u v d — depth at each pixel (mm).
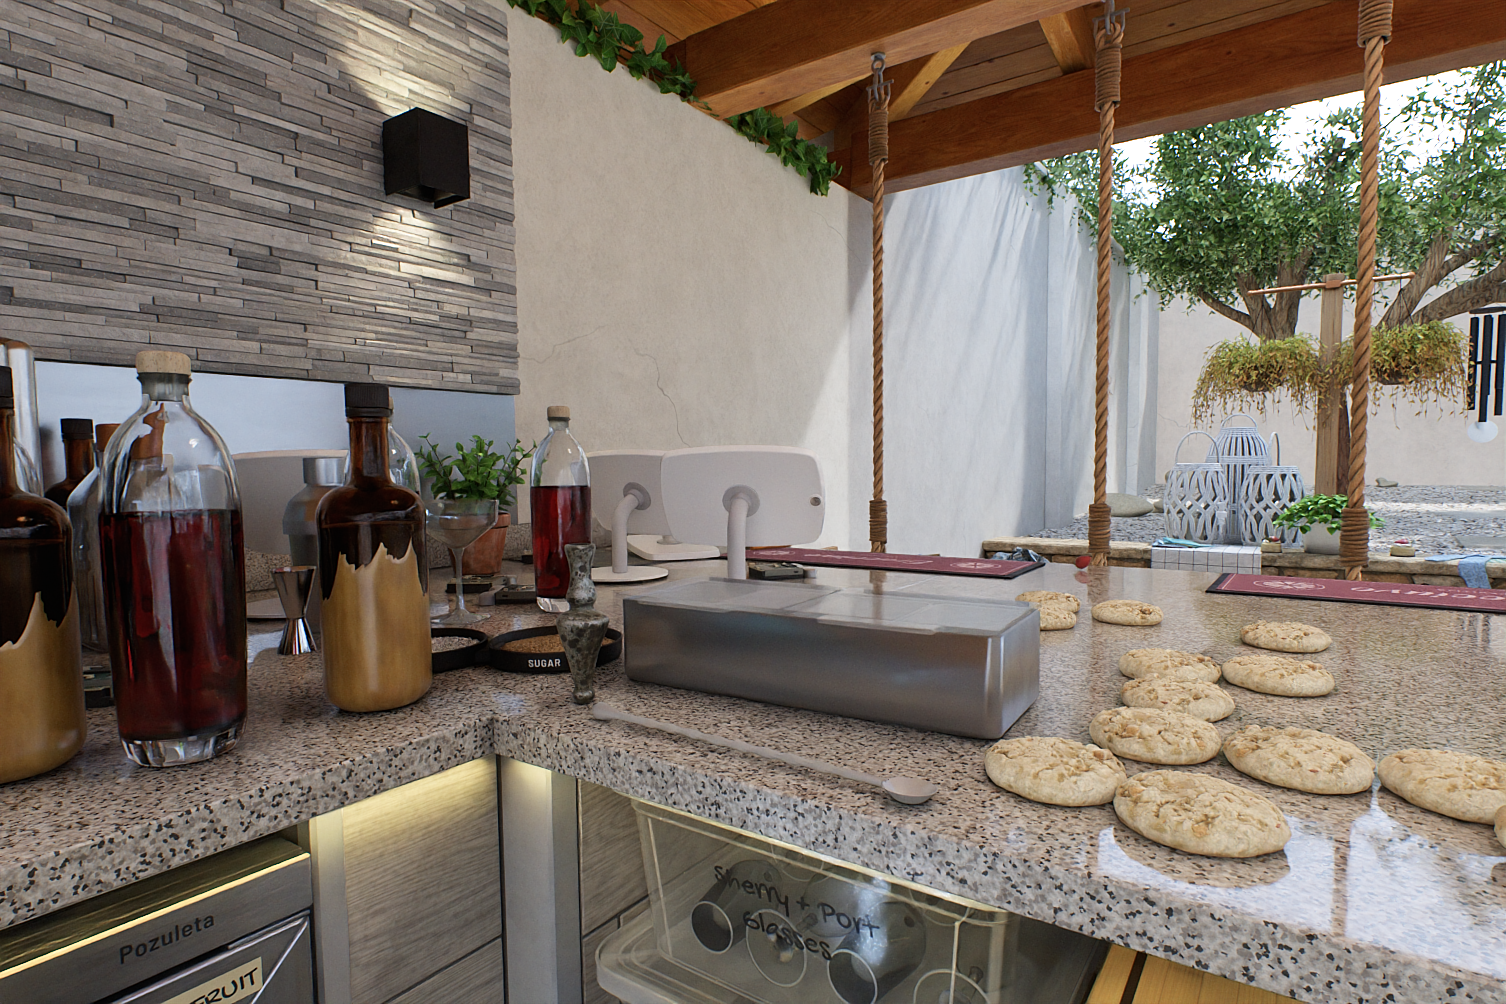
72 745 529
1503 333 4878
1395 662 766
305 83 1325
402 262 1469
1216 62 2217
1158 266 6043
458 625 996
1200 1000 482
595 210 1885
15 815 462
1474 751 534
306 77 1326
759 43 1991
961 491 3844
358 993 584
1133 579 1308
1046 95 2475
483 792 667
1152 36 2476
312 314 1344
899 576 1373
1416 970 313
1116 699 659
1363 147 1391
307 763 538
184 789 496
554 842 652
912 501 3389
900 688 592
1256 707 633
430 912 630
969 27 1772
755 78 2005
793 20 1933
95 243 1105
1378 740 557
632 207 1984
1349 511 1418
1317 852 401
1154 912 366
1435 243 5423
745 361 2388
